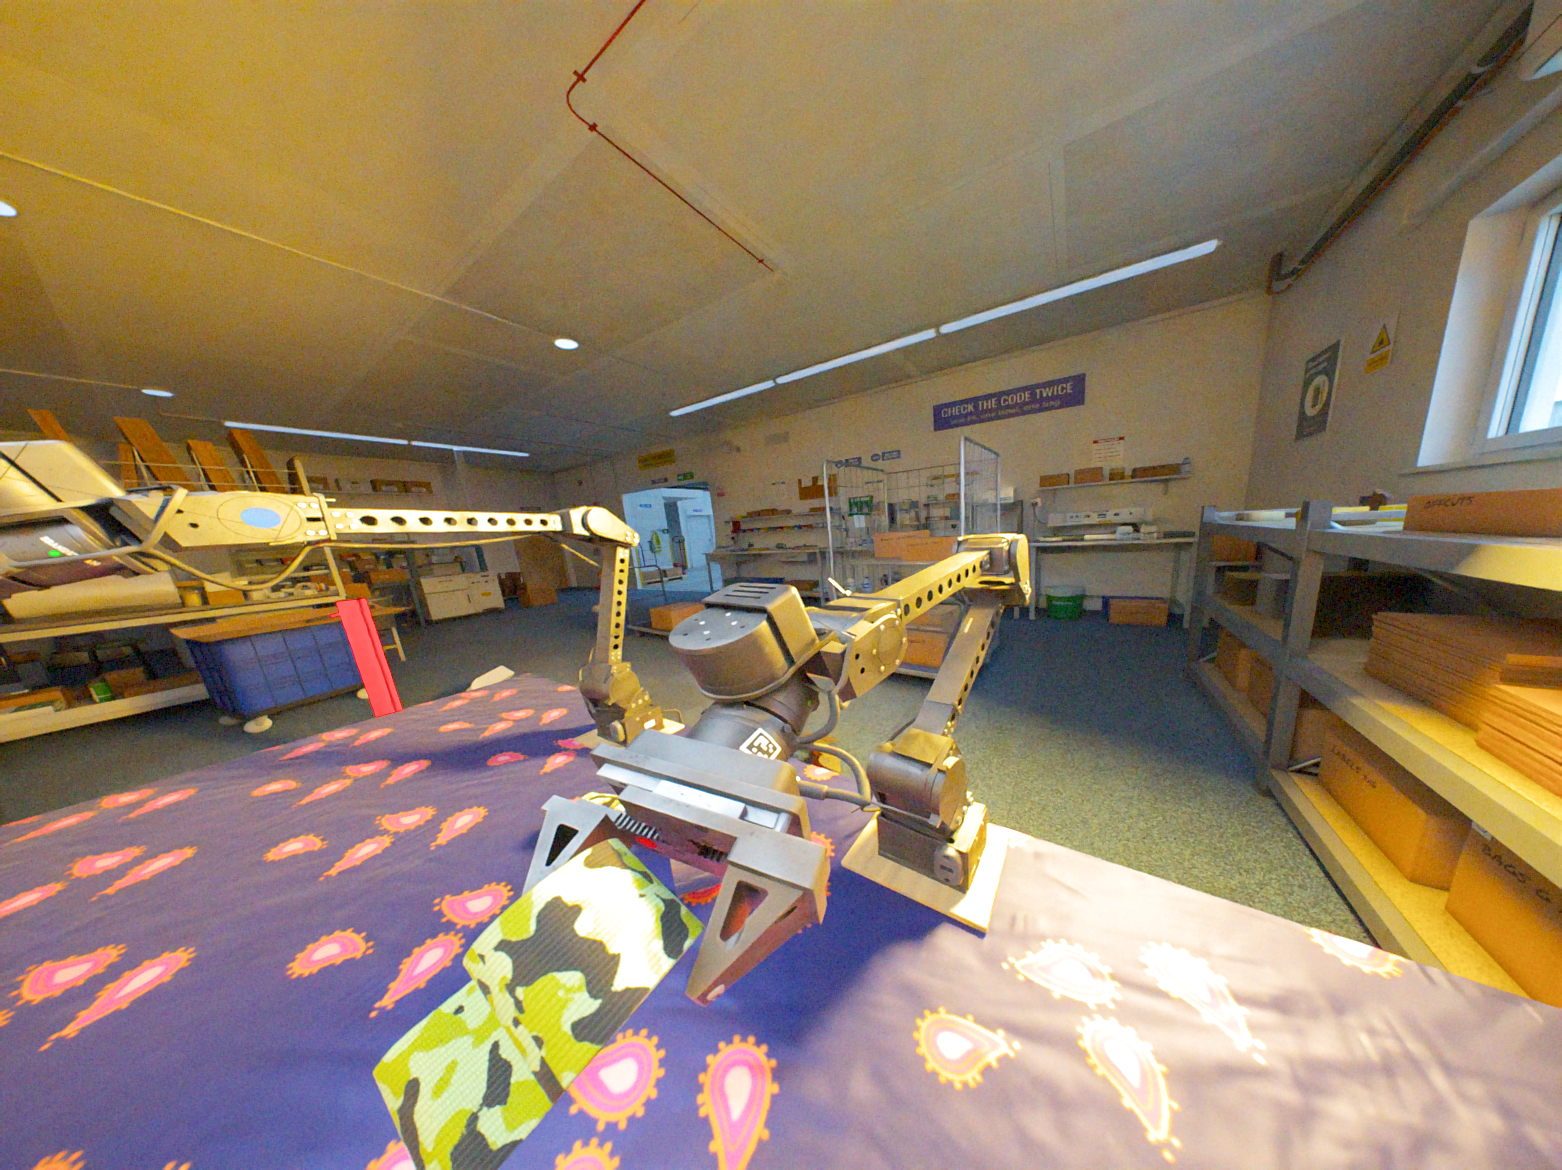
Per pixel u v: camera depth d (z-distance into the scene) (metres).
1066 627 3.387
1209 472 3.300
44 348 2.719
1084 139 1.673
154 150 1.481
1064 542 3.369
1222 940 0.372
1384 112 1.638
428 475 6.888
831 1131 0.270
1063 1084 0.285
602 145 1.569
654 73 1.337
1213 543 3.006
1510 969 0.699
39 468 0.280
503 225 1.928
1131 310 3.146
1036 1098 0.279
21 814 1.655
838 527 5.074
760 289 2.567
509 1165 0.264
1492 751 0.704
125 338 2.662
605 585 0.791
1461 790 0.659
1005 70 1.395
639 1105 0.288
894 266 2.422
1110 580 3.815
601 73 1.328
